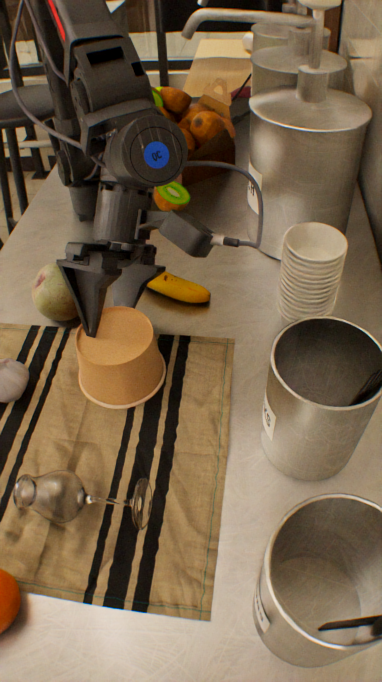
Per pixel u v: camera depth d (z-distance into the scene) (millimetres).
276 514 413
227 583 375
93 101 433
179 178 791
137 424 487
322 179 548
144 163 407
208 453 459
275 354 399
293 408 362
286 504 419
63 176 683
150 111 430
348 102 545
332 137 510
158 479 444
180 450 463
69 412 501
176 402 502
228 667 329
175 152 414
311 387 471
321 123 508
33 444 476
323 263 469
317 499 295
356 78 829
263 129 542
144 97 450
